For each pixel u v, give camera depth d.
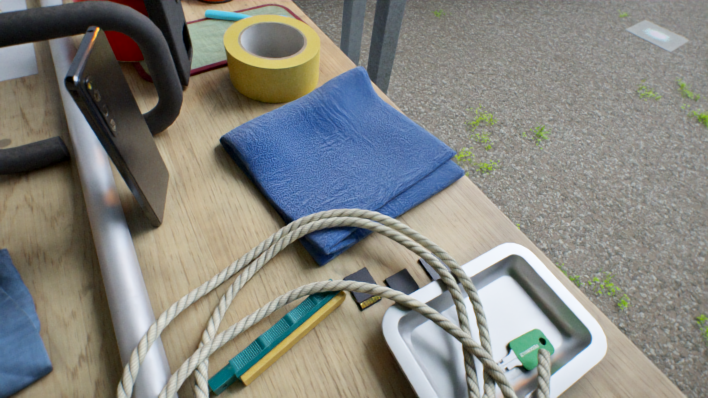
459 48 2.249
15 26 0.262
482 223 0.362
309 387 0.257
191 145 0.389
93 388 0.245
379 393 0.259
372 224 0.313
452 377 0.268
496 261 0.313
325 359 0.270
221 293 0.293
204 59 0.481
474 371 0.257
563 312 0.298
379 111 0.427
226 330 0.261
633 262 1.381
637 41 2.544
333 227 0.318
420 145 0.397
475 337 0.288
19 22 0.263
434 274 0.319
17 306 0.260
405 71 2.034
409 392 0.261
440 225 0.355
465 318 0.277
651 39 2.579
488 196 1.517
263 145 0.365
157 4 0.363
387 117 0.421
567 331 0.296
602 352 0.273
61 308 0.274
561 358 0.279
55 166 0.355
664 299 1.295
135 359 0.228
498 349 0.284
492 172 1.607
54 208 0.326
